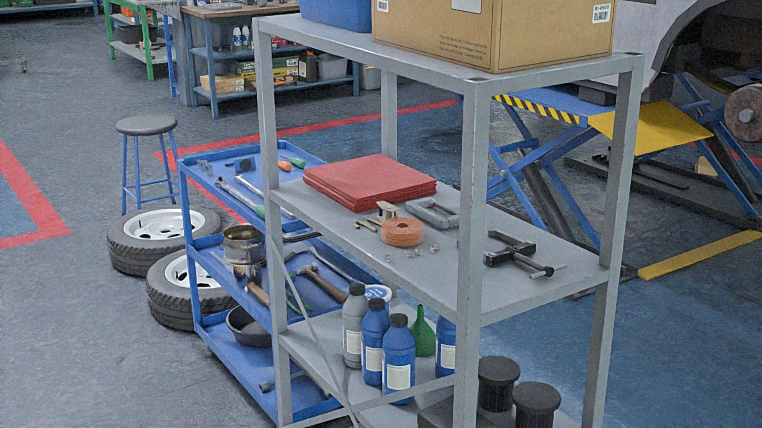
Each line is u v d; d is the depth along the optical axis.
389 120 2.348
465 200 1.446
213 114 6.731
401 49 1.630
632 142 1.627
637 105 1.599
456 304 1.582
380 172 2.201
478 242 1.473
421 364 2.214
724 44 3.223
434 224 1.945
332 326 2.409
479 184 1.428
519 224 1.954
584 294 3.786
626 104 1.590
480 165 1.414
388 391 2.032
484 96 1.369
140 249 3.934
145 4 6.569
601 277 1.717
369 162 2.282
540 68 1.450
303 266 2.997
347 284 2.919
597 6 1.493
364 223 1.947
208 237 3.225
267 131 2.137
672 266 4.056
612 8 1.516
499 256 1.740
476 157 1.403
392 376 2.008
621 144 1.622
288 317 2.698
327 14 1.916
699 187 5.113
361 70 7.640
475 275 1.496
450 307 1.571
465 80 1.373
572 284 1.669
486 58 1.414
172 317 3.492
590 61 1.504
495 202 4.792
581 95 3.631
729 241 4.336
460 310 1.534
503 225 1.949
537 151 3.887
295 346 2.306
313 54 7.158
